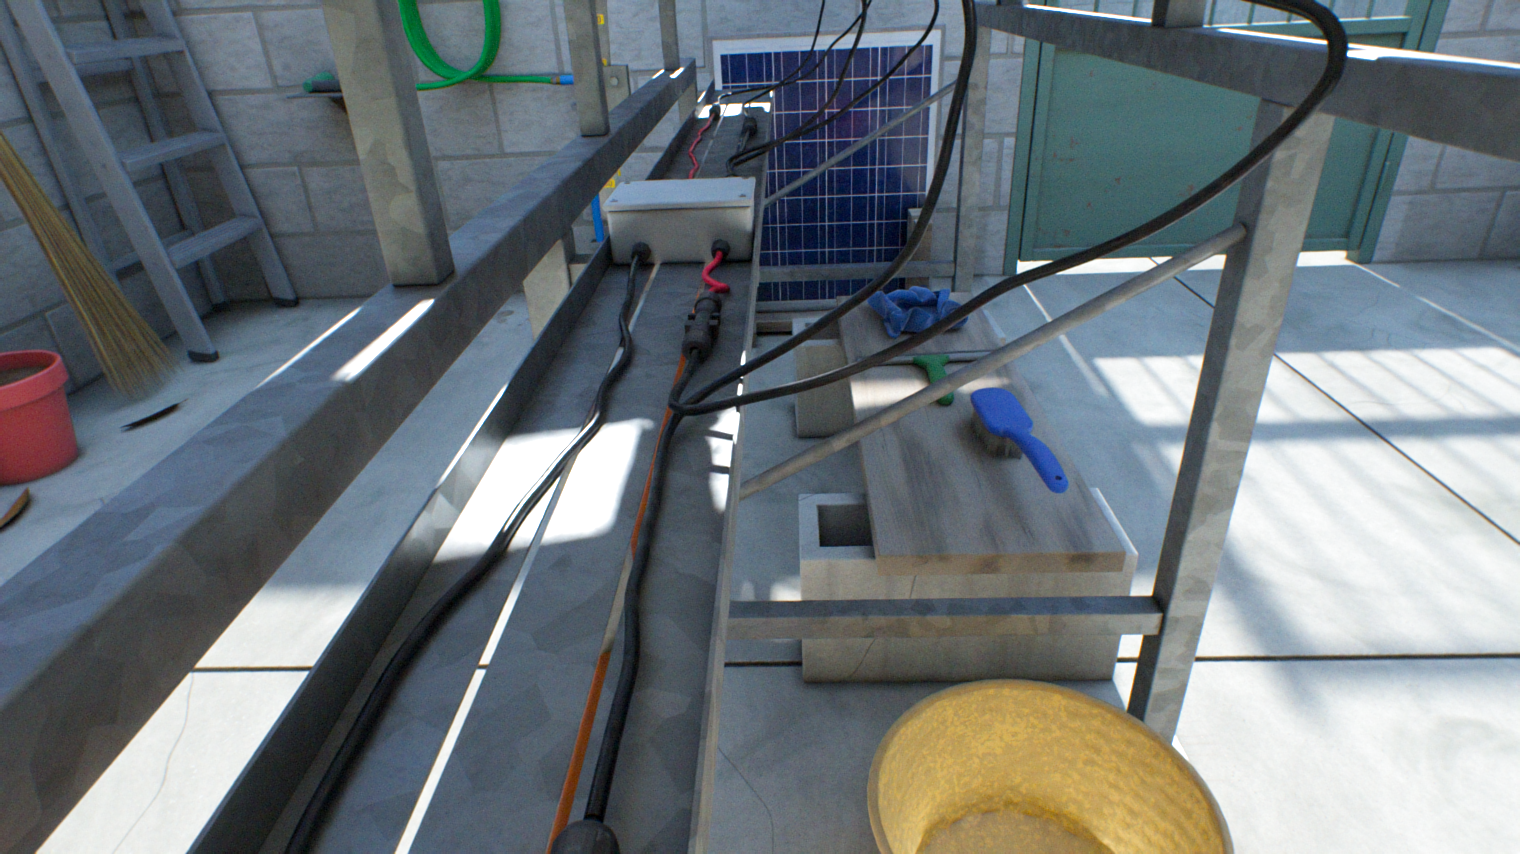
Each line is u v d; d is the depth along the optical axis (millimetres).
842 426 1703
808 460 810
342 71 421
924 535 1010
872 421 791
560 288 726
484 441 407
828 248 2171
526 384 473
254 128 2425
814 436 1714
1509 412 1676
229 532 283
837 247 2169
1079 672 1097
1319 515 1401
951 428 1241
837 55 1960
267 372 2148
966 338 1539
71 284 1890
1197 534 820
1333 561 1294
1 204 1909
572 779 340
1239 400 753
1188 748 1002
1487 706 1036
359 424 369
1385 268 2455
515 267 583
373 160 440
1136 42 907
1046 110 2331
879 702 1086
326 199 2514
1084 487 1086
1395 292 2282
